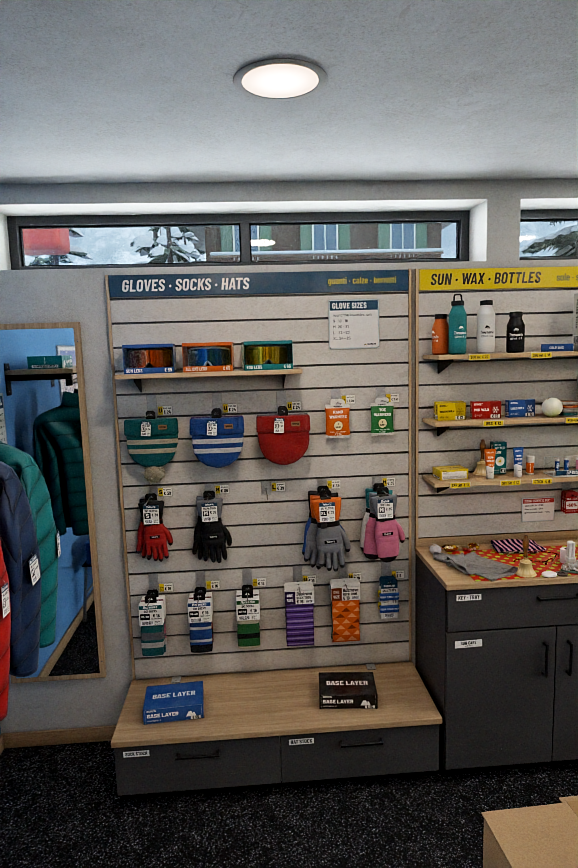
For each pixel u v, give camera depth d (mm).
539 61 1481
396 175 2446
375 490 2621
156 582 2661
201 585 2678
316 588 2723
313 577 2712
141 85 1552
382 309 2575
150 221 2663
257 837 2187
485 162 2303
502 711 2399
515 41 1379
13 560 1638
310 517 2636
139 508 2546
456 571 2427
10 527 1630
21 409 2514
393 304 2575
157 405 2558
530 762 2440
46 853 2143
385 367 2610
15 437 2528
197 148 2050
